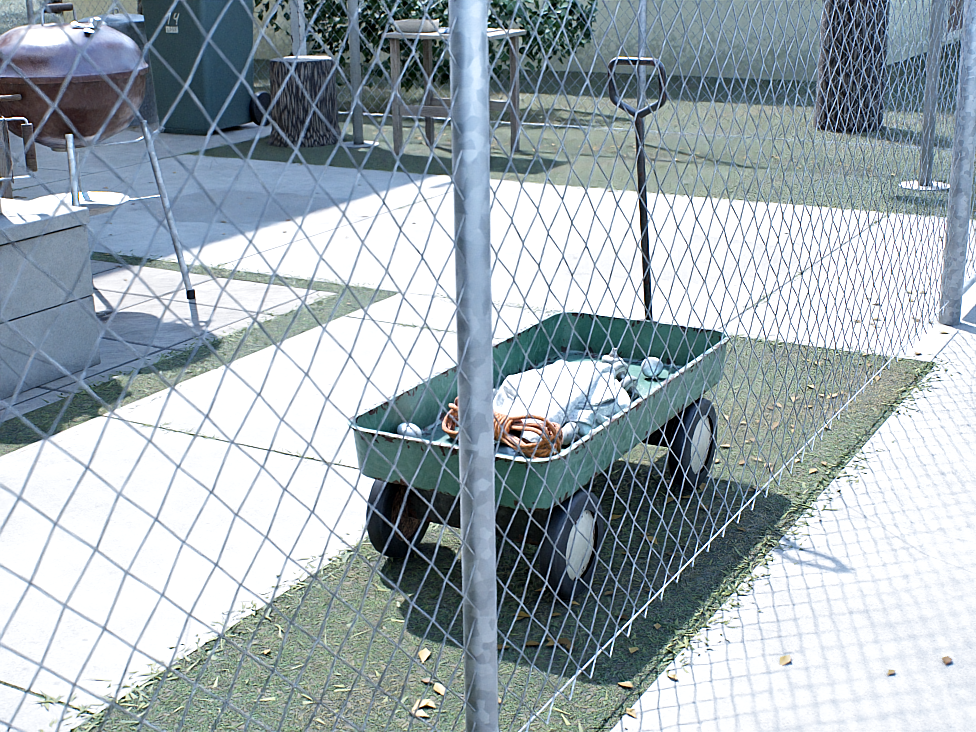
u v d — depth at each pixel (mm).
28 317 3555
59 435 3261
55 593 2485
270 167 6832
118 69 4030
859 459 3034
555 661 2229
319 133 7468
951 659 2204
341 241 5209
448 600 2436
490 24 8155
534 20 8091
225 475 3006
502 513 2458
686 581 2491
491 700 1780
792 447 3111
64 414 3404
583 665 2216
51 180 6582
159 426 3309
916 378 3559
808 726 2037
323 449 3146
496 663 1777
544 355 3060
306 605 2427
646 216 2935
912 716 2058
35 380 3603
